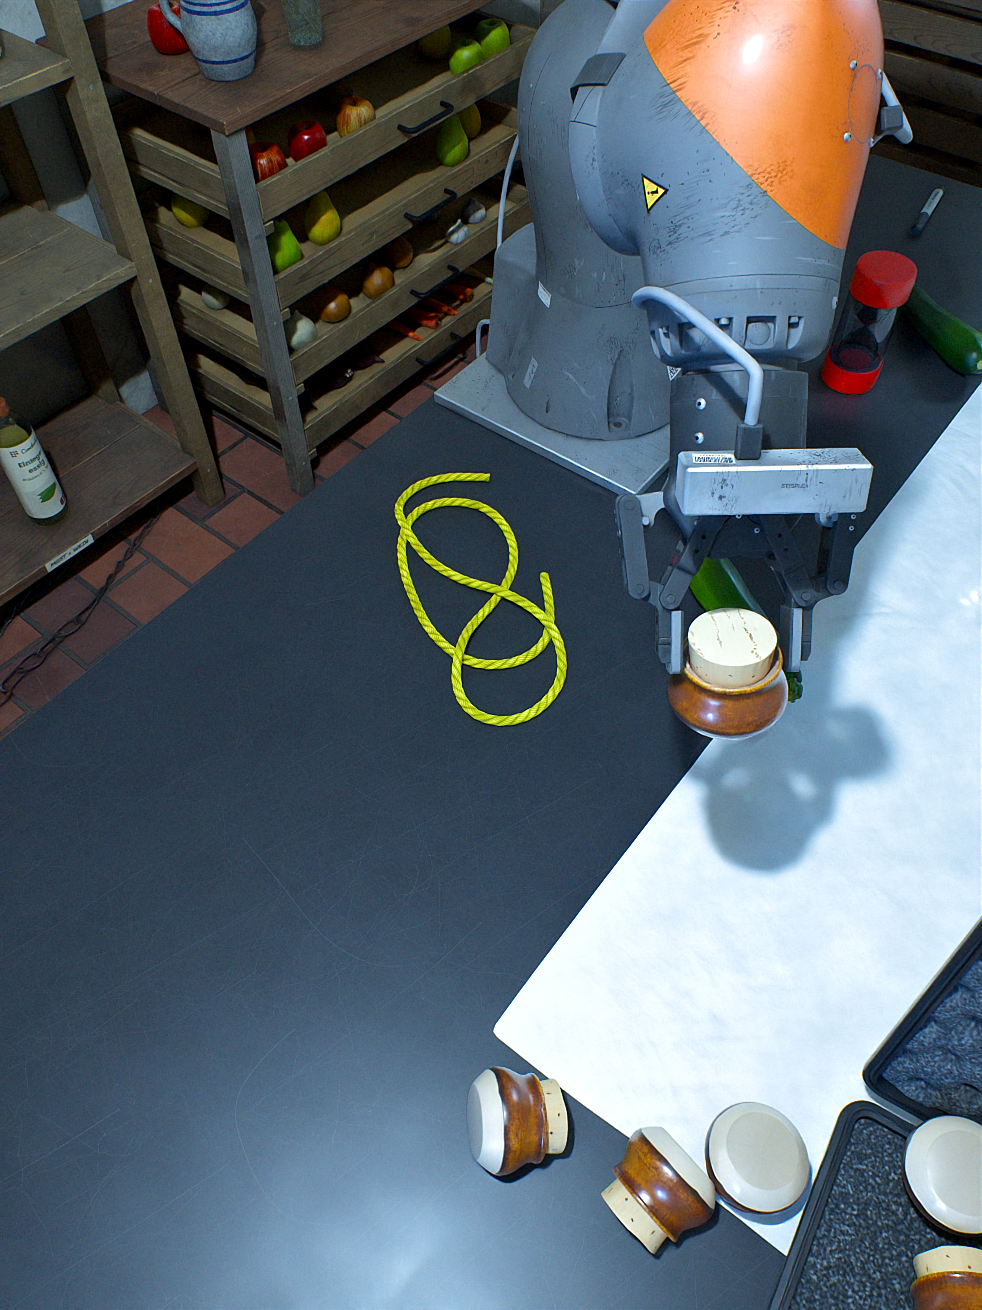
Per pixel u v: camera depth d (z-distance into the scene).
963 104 1.970
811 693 0.998
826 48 0.470
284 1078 0.782
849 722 0.976
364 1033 0.802
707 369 0.538
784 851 0.892
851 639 1.039
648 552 1.117
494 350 1.280
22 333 1.599
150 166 1.819
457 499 1.157
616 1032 0.800
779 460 0.486
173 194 1.954
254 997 0.821
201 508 2.157
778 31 0.467
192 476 2.111
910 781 0.936
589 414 1.187
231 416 2.340
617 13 0.567
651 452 1.193
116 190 1.604
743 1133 0.696
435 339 2.266
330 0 1.809
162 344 1.832
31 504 1.873
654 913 0.860
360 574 1.100
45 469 1.843
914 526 1.136
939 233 1.506
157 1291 0.698
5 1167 0.746
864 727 0.972
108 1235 0.718
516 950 0.843
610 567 1.103
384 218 1.935
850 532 0.563
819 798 0.924
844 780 0.936
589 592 1.082
